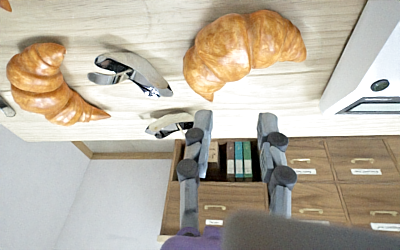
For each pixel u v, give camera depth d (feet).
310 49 0.791
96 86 1.019
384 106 0.784
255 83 0.935
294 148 5.363
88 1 0.713
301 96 0.975
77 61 0.912
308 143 5.389
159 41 0.810
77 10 0.740
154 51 0.846
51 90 0.887
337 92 0.795
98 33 0.802
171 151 7.175
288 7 0.683
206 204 4.617
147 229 5.870
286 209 0.366
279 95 0.980
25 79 0.807
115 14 0.741
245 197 4.588
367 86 0.663
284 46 0.671
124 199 6.466
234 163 5.688
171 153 7.150
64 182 6.347
